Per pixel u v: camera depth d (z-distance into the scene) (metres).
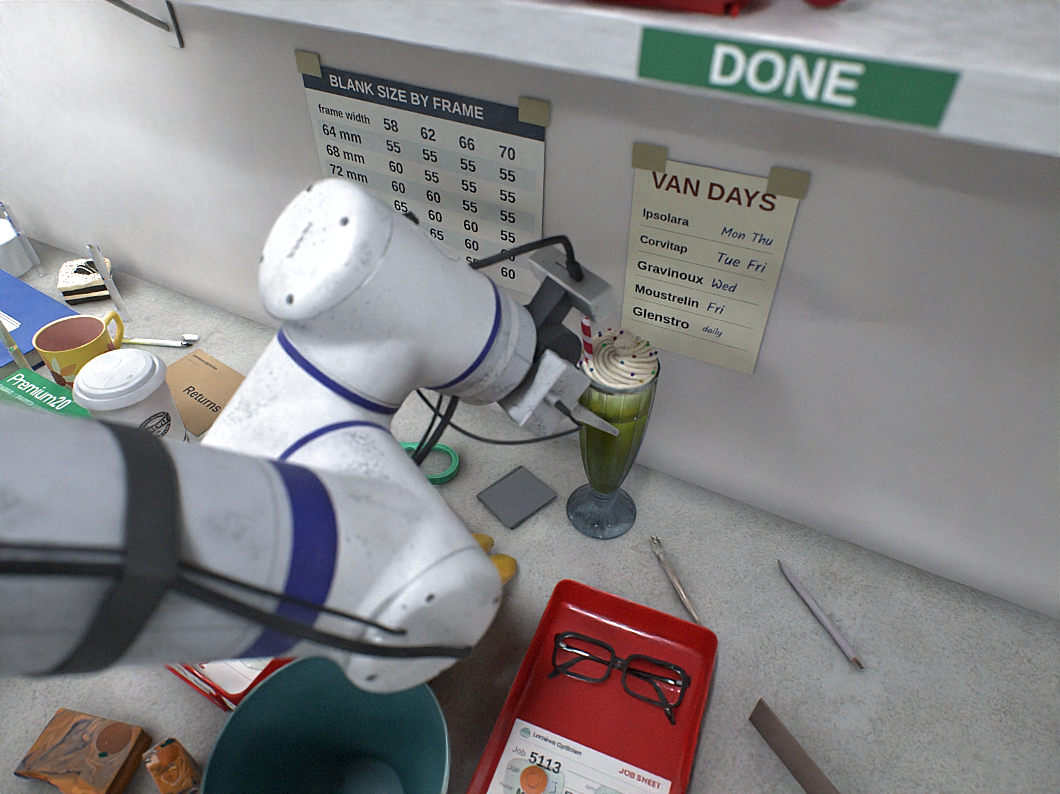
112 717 0.653
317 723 0.607
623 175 0.649
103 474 0.250
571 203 0.695
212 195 0.959
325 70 0.733
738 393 0.744
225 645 0.295
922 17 0.307
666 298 0.709
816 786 0.589
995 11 0.314
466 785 0.612
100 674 0.684
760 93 0.300
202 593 0.258
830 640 0.713
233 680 0.671
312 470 0.351
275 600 0.300
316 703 0.601
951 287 0.573
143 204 1.052
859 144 0.539
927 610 0.738
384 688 0.380
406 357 0.456
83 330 0.962
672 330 0.730
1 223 1.214
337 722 0.614
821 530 0.811
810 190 0.578
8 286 1.103
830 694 0.672
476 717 0.655
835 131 0.541
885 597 0.749
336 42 0.707
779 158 0.573
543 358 0.562
